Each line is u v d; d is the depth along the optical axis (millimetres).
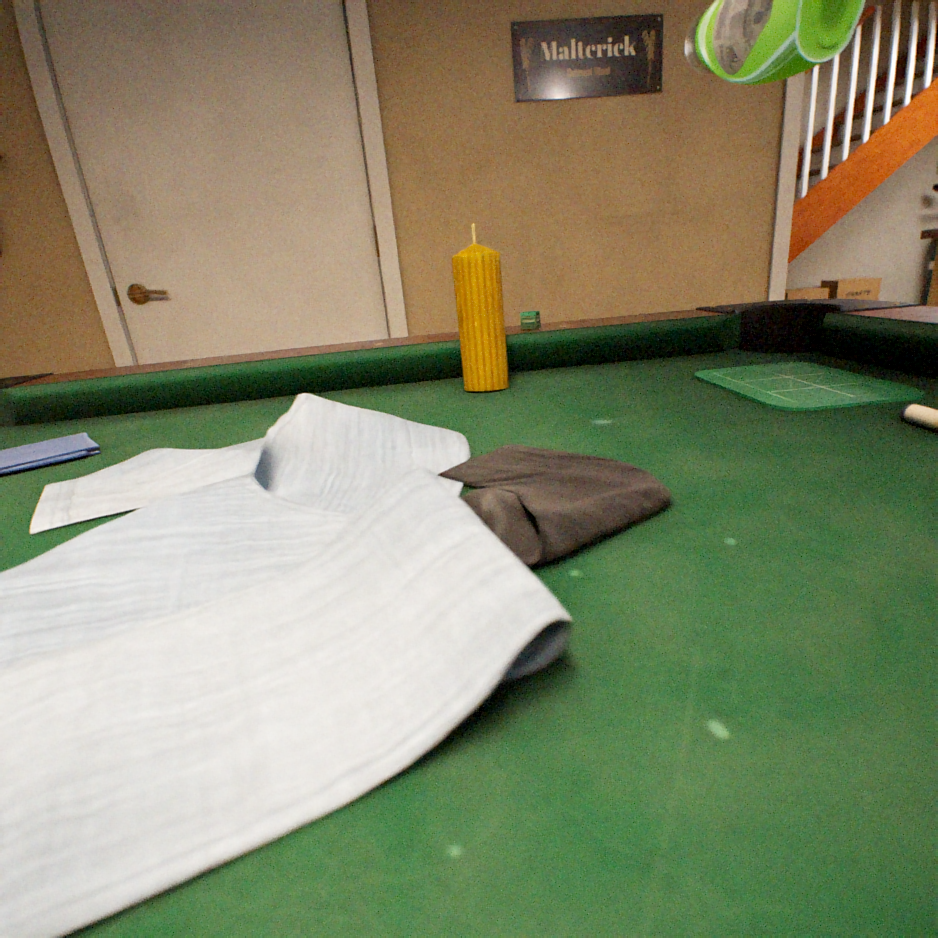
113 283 1727
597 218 1788
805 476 317
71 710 171
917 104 3357
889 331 519
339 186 1691
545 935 112
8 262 1676
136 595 234
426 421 508
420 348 669
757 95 1702
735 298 1918
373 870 127
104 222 1666
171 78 1555
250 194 1676
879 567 224
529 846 129
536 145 1698
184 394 661
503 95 1643
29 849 131
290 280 1773
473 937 112
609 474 338
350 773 149
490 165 1706
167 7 1495
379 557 224
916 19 3191
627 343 684
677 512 288
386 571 216
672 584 226
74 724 165
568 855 126
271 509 294
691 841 127
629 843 128
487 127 1669
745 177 1783
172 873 127
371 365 662
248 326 1810
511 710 170
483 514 250
